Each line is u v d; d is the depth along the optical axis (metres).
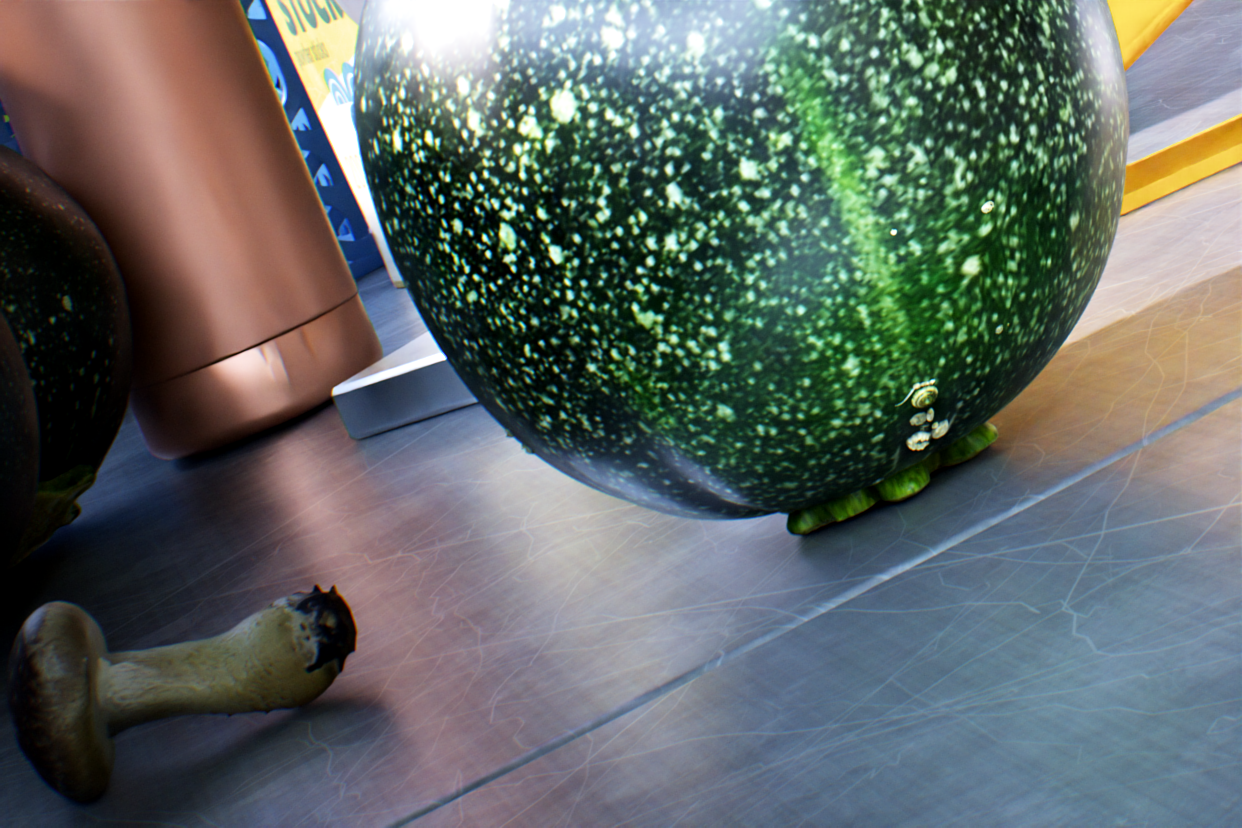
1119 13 0.701
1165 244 0.654
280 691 0.575
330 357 0.957
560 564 0.607
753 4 0.494
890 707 0.432
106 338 0.905
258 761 0.554
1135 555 0.452
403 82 0.513
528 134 0.498
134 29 0.939
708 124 0.492
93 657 0.570
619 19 0.495
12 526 0.803
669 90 0.492
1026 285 0.514
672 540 0.586
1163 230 0.669
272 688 0.575
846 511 0.540
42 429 0.886
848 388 0.505
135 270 0.943
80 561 0.867
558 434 0.517
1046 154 0.512
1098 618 0.431
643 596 0.554
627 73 0.493
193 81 0.945
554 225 0.498
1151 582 0.436
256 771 0.547
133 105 0.938
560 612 0.568
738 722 0.455
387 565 0.678
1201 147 0.721
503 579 0.615
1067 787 0.372
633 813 0.434
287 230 0.956
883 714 0.430
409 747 0.520
